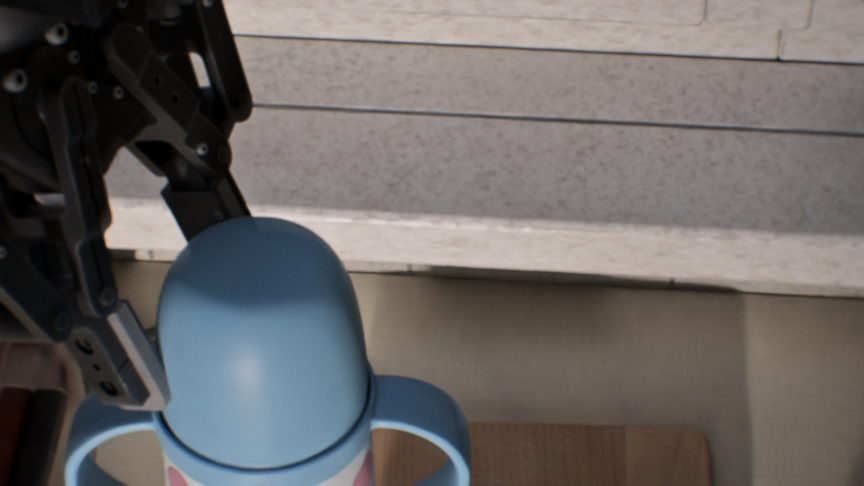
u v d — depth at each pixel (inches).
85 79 24.20
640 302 48.94
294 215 43.93
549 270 44.51
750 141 45.07
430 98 46.01
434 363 47.83
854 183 44.25
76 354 24.96
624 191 44.16
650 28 46.27
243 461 25.41
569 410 46.93
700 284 49.12
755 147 44.96
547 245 43.91
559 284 49.33
